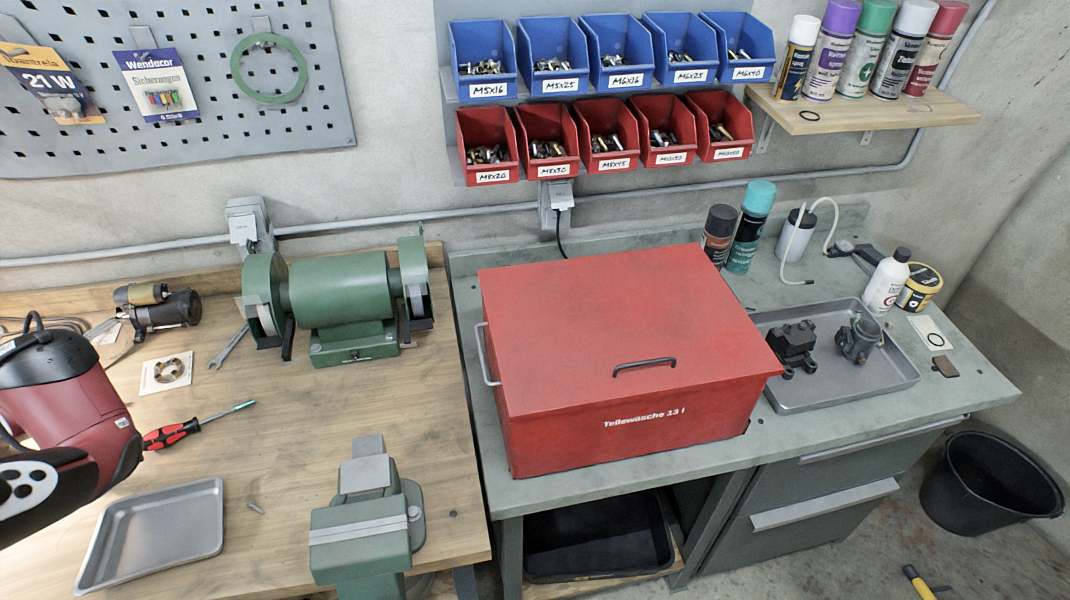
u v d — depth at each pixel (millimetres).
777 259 1493
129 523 878
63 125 961
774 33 1168
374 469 865
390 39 1012
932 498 1832
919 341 1293
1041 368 1739
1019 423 1826
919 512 1881
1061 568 1787
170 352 1151
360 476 856
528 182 1281
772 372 939
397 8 980
